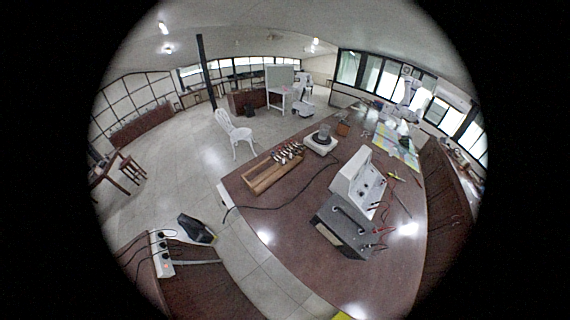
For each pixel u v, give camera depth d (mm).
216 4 818
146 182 1296
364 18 958
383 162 717
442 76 891
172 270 240
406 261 229
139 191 1116
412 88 817
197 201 1265
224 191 565
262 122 2937
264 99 3565
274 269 803
